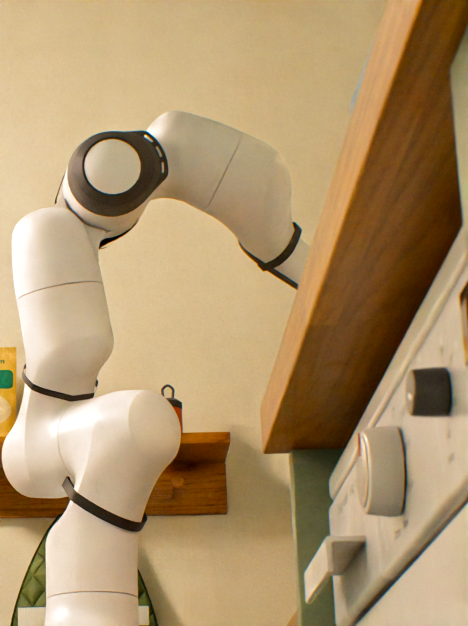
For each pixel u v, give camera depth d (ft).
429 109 2.329
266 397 4.025
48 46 9.283
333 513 3.918
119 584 6.260
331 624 3.968
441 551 2.740
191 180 6.566
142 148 6.387
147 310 8.801
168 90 9.157
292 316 3.451
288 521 8.428
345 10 9.224
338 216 2.766
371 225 2.734
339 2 9.240
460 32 2.121
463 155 2.109
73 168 6.391
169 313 8.788
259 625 8.289
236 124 9.072
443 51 2.168
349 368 3.481
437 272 2.943
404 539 3.003
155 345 8.742
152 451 6.241
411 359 2.963
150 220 8.945
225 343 8.720
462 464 2.508
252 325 8.738
